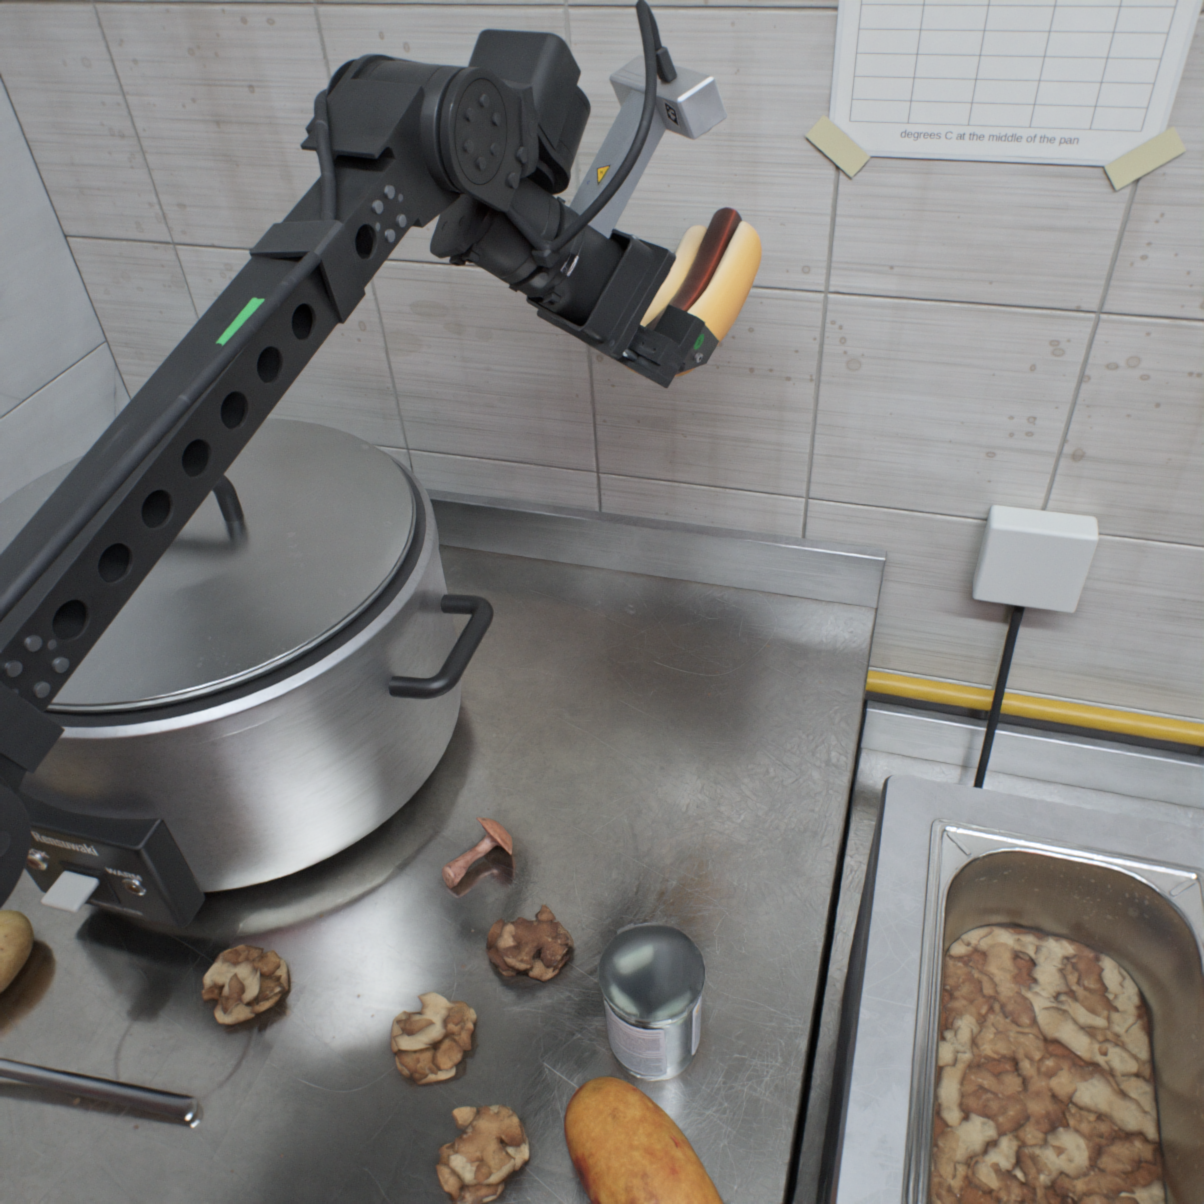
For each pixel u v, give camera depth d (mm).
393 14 778
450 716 826
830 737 869
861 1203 545
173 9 823
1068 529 869
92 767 648
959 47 686
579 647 967
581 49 757
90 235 991
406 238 897
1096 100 684
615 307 619
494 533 1064
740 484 966
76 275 1021
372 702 713
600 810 824
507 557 1074
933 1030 612
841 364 860
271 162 886
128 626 662
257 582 688
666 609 1001
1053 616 963
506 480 1043
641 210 822
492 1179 604
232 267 968
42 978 737
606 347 625
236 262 964
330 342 993
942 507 921
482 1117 628
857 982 653
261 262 457
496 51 572
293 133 863
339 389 1027
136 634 658
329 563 708
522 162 547
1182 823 1024
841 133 741
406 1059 663
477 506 1047
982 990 711
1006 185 735
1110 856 694
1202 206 709
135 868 681
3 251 936
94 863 694
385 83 492
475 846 783
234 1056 686
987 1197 616
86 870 701
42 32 868
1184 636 937
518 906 761
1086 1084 660
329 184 463
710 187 795
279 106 851
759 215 798
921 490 916
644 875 776
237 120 870
